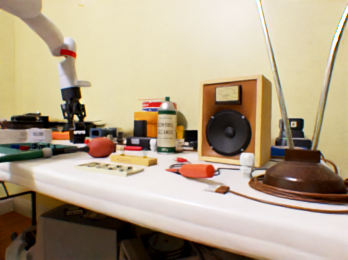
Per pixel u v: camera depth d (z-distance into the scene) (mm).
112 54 1342
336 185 239
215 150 477
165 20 1151
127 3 1279
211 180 327
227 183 312
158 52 1175
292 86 860
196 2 1061
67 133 1065
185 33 1094
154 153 619
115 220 932
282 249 191
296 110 855
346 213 204
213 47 1022
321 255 177
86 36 1460
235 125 463
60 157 517
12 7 522
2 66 1873
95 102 1422
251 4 932
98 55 1403
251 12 933
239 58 963
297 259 185
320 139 814
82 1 1479
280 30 877
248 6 939
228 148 464
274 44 890
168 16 1141
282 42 875
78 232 891
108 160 489
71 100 859
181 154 609
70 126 850
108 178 328
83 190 322
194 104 1074
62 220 912
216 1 1011
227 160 460
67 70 846
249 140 435
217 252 719
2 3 504
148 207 264
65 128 1200
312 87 825
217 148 474
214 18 1017
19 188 1937
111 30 1345
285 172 262
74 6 1524
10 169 436
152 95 1198
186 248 707
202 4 1046
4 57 1884
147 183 304
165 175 353
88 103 1455
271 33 895
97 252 868
